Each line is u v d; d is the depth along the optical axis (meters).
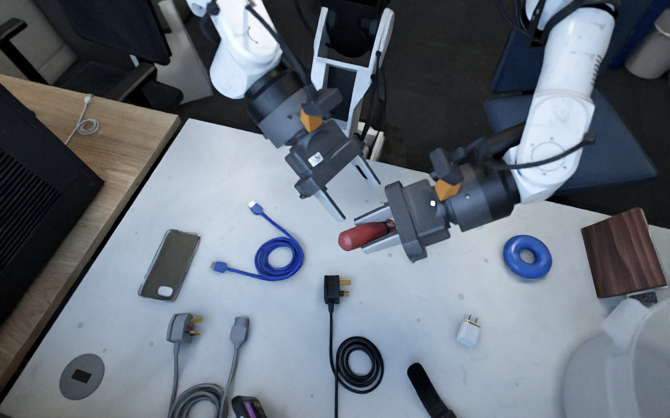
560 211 0.791
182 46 1.714
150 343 0.658
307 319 0.679
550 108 0.421
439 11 2.341
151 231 0.768
